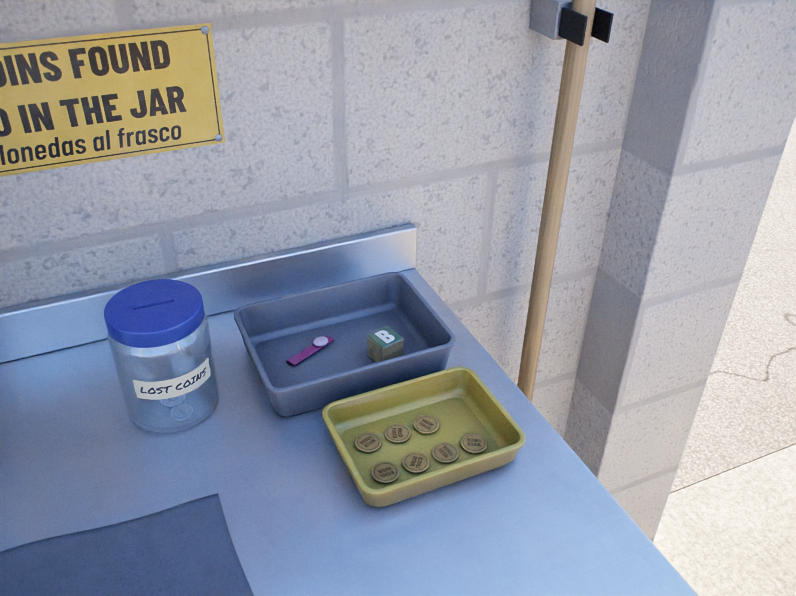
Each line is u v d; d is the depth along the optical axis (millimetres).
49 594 566
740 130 942
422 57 818
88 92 696
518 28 848
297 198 848
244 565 592
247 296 871
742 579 1622
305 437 708
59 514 630
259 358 798
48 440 700
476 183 942
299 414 733
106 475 666
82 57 678
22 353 793
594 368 1187
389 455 686
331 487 658
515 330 1120
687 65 873
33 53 660
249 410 737
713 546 1692
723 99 900
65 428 713
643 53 934
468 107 877
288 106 785
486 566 594
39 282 776
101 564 588
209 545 603
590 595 575
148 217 787
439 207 938
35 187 723
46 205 737
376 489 619
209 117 755
